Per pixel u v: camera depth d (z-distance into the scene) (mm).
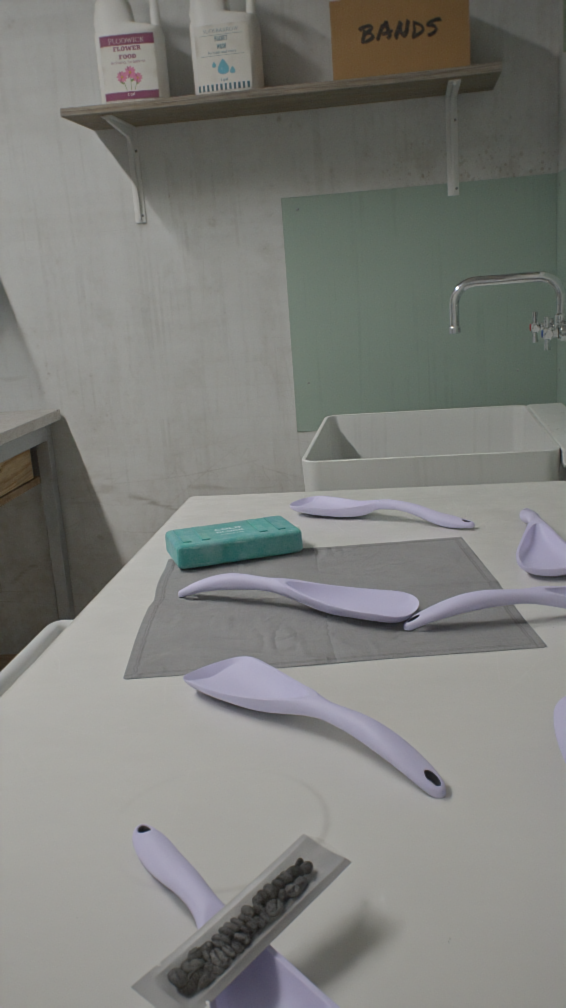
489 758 699
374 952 513
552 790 652
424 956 507
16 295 2619
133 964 518
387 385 2543
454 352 2500
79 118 2295
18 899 580
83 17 2429
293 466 2632
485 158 2383
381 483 1869
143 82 2293
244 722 783
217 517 1455
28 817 668
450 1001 476
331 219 2462
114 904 568
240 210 2489
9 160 2536
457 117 2366
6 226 2578
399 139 2398
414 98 2369
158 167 2490
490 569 1118
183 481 2683
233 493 2673
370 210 2444
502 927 525
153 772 715
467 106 2361
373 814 639
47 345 2641
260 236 2498
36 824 658
